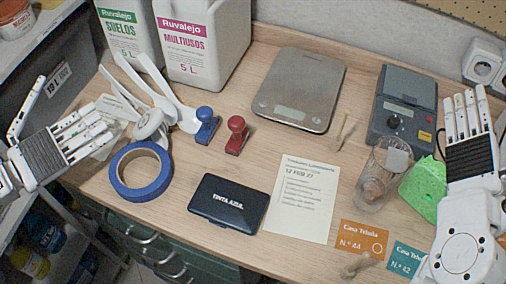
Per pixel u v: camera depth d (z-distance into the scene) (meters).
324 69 0.712
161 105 0.643
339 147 0.611
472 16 0.518
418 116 0.604
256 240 0.530
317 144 0.631
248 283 0.925
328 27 0.710
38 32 0.623
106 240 1.346
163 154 0.593
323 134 0.644
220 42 0.612
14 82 0.654
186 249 0.691
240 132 0.604
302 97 0.667
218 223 0.530
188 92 0.709
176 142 0.638
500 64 0.536
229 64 0.695
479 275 0.279
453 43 0.600
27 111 0.494
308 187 0.581
